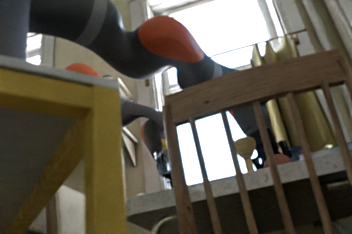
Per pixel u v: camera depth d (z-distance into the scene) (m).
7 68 0.431
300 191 0.957
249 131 1.137
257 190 0.891
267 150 0.662
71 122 0.565
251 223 0.634
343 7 1.701
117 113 0.480
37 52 2.634
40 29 0.787
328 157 0.861
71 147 0.560
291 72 0.696
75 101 0.457
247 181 0.890
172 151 0.709
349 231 1.437
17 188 0.786
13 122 0.541
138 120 1.955
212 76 1.028
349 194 1.067
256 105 0.691
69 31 0.799
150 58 0.920
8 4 0.607
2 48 0.554
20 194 0.822
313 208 1.177
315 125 1.537
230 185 0.897
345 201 1.148
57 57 2.352
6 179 0.733
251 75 0.711
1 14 0.590
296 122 0.663
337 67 0.683
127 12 2.359
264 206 1.056
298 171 0.866
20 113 0.522
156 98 1.987
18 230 0.957
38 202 0.774
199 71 0.991
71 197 1.263
